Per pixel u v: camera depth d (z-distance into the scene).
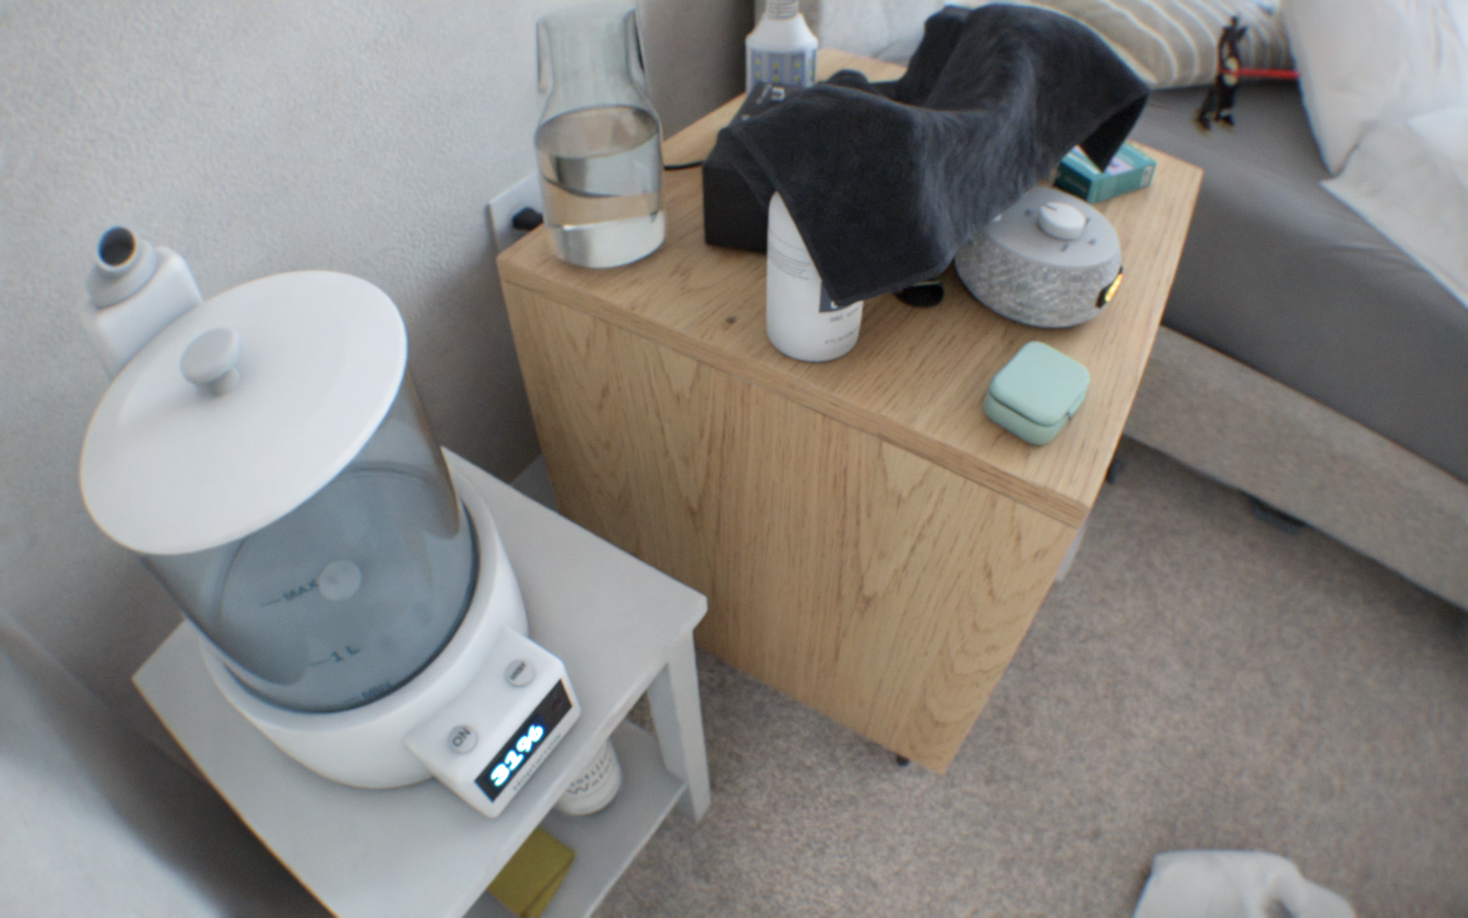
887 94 0.752
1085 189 0.622
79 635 0.511
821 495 0.552
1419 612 0.957
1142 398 0.986
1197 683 0.915
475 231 0.770
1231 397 0.902
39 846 0.210
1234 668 0.925
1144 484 1.126
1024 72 0.454
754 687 0.932
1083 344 0.515
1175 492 1.116
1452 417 0.777
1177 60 0.919
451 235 0.744
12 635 0.408
